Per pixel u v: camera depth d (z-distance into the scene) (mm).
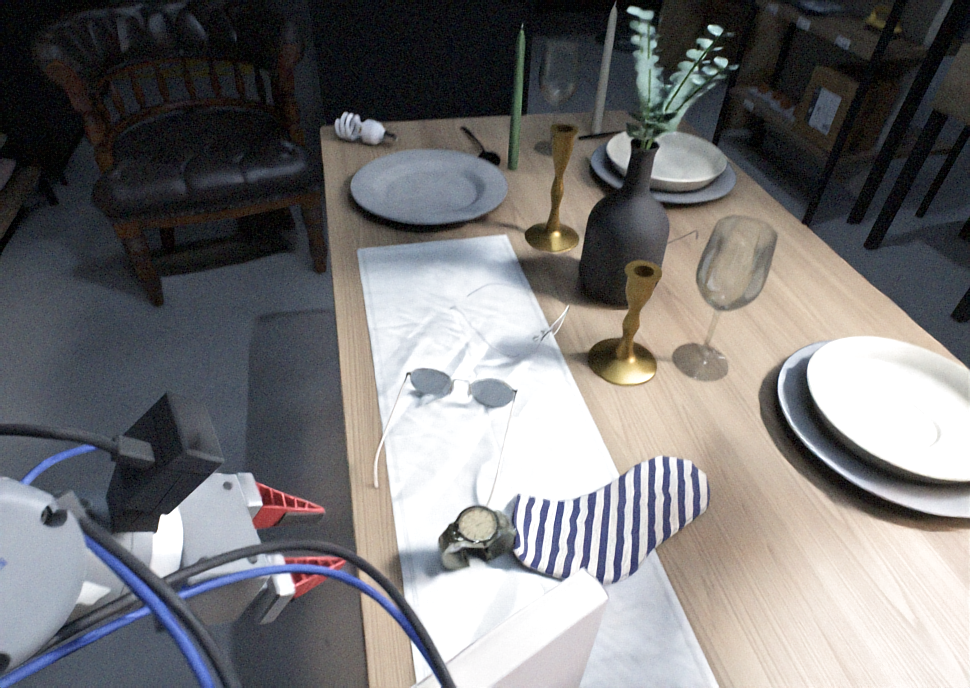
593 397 754
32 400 1708
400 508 626
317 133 3057
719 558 603
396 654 522
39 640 199
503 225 1037
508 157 1175
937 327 2138
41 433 258
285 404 1740
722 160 1158
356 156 1201
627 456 690
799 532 628
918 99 2293
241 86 2018
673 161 1212
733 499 654
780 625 556
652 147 780
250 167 1827
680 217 1085
